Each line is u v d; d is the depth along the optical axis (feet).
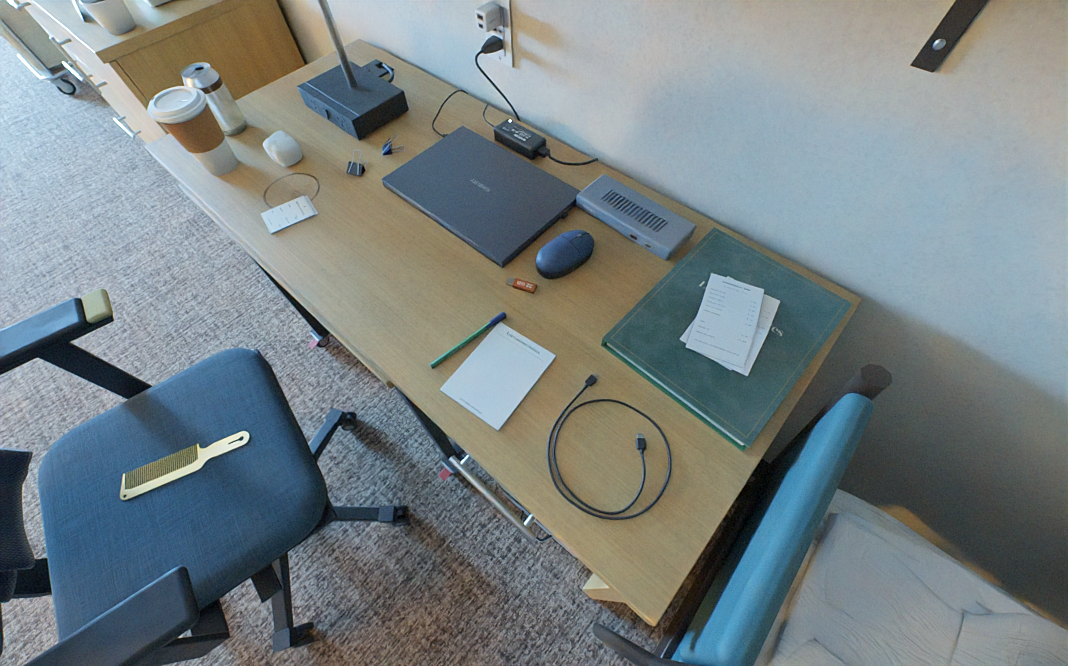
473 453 1.844
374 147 2.923
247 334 5.153
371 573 3.827
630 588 1.575
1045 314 1.765
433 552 3.896
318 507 2.623
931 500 2.853
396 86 3.289
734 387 1.880
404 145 2.923
